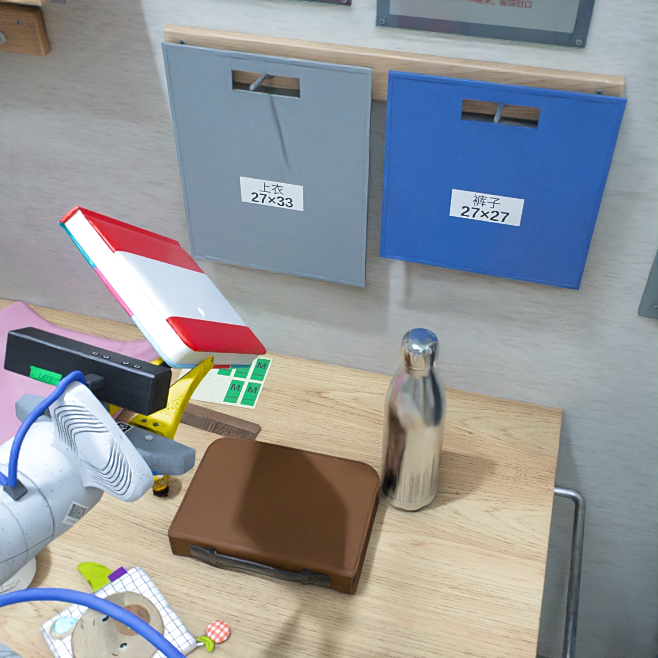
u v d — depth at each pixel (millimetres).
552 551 1570
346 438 1281
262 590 1095
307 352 1402
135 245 772
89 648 1012
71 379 559
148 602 1061
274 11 1023
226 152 1132
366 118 1039
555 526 1520
